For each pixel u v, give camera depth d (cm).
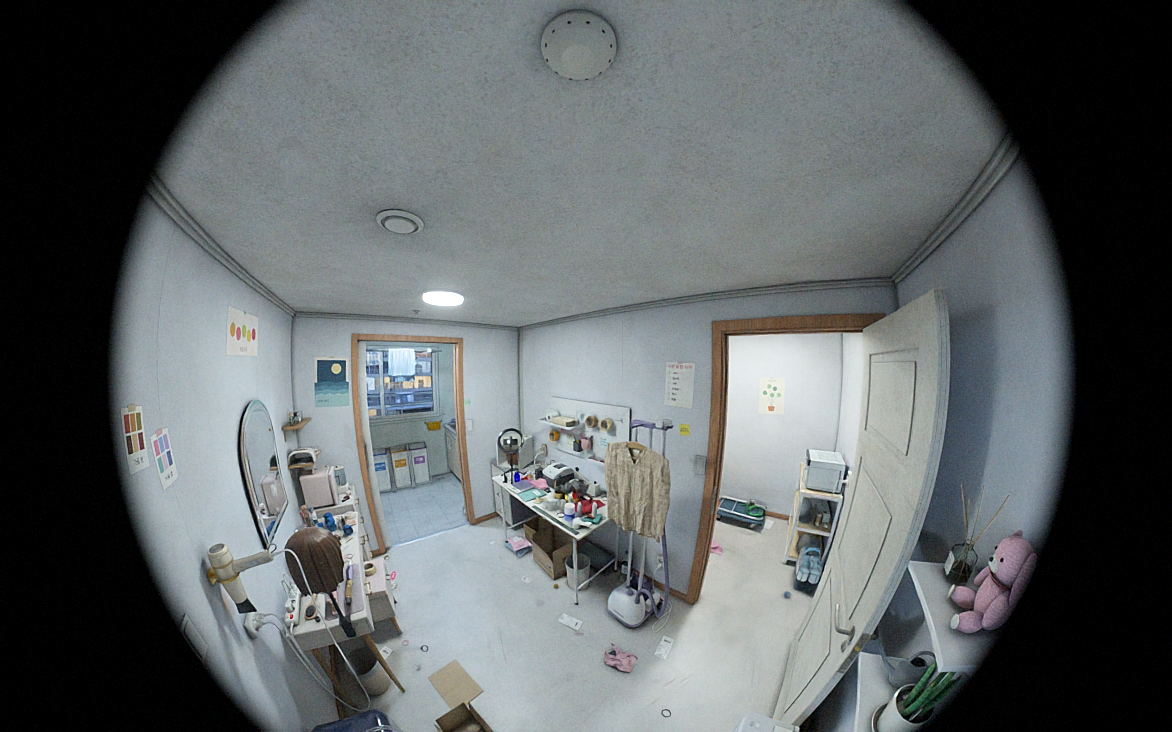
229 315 50.8
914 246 49.1
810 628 78.6
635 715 74.6
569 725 69.5
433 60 19.4
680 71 24.0
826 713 37.2
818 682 40.5
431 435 368.0
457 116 30.9
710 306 148.4
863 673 23.3
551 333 257.0
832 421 211.9
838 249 68.2
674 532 166.2
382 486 287.3
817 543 176.8
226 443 46.7
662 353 173.2
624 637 128.5
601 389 212.6
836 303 99.4
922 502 31.9
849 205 44.4
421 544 206.4
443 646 107.3
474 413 261.4
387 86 21.0
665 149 41.5
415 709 61.0
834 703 37.6
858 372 148.9
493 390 278.3
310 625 48.6
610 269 114.3
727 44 18.0
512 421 297.3
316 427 148.7
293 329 133.7
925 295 34.8
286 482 101.2
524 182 52.5
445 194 52.9
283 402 115.0
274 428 96.4
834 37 10.7
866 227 50.6
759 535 222.2
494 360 278.3
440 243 79.1
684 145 39.7
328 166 31.9
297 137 21.6
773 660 90.4
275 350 103.2
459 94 26.6
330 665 60.6
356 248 70.2
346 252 71.0
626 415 193.2
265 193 29.3
